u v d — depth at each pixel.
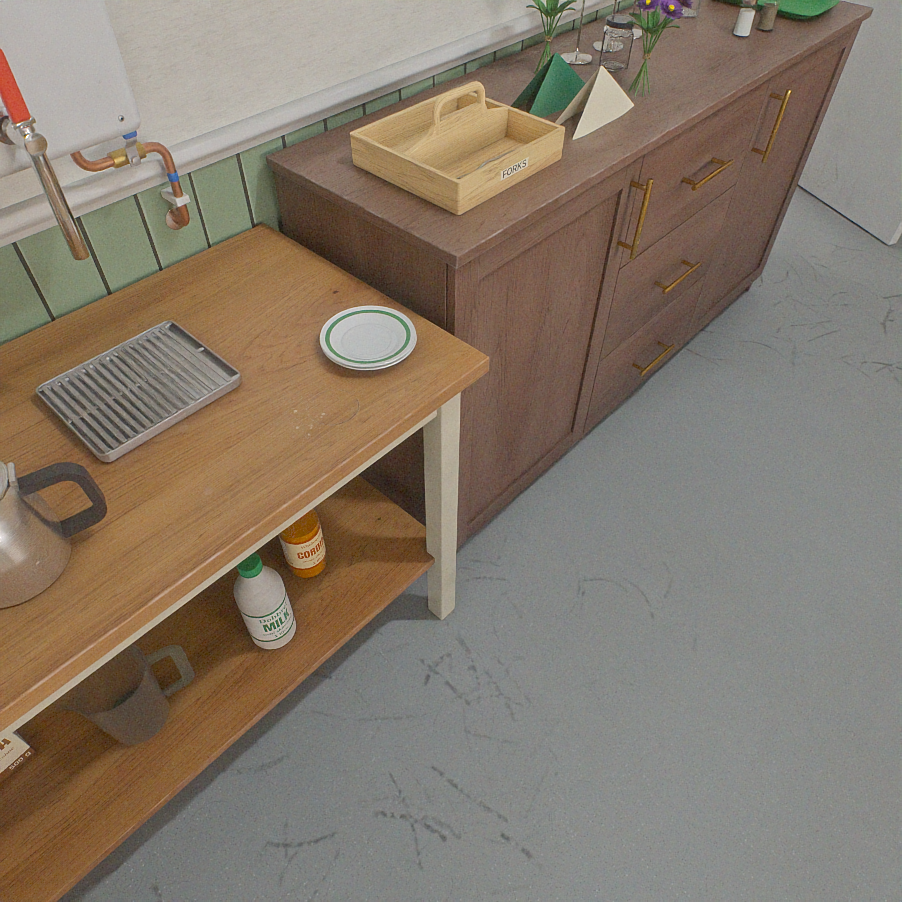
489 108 1.267
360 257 1.214
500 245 1.113
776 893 1.249
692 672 1.524
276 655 1.286
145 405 0.976
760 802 1.349
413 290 1.160
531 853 1.288
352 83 1.294
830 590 1.664
